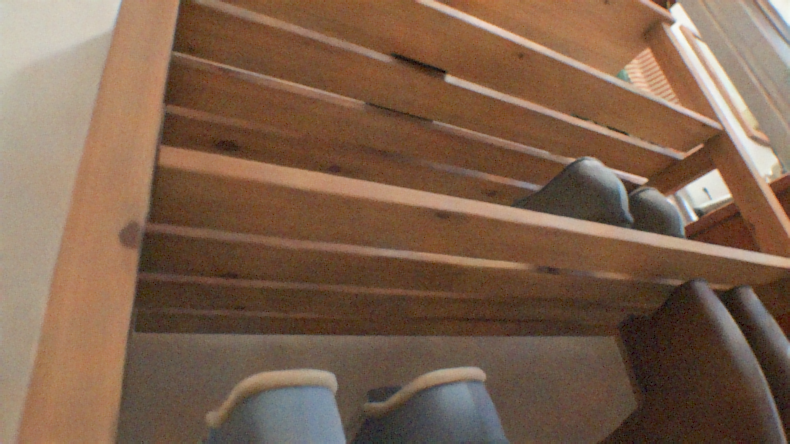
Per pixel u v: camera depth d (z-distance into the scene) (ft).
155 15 0.866
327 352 1.826
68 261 0.597
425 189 2.361
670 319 1.545
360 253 1.151
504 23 2.503
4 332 1.363
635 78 4.257
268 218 0.932
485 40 1.557
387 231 1.052
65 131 1.748
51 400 0.520
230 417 0.757
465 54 1.601
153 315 1.333
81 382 0.542
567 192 1.504
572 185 1.496
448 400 0.873
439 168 2.224
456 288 1.467
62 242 0.607
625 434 1.612
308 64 1.550
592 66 2.879
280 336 1.768
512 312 1.813
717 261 1.588
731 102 6.208
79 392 0.536
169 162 0.749
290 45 1.472
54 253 1.532
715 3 1.231
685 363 1.473
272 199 0.872
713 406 1.383
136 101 0.759
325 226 0.993
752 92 1.115
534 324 2.042
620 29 2.638
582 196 1.456
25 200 1.565
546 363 2.350
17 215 1.531
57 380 0.531
